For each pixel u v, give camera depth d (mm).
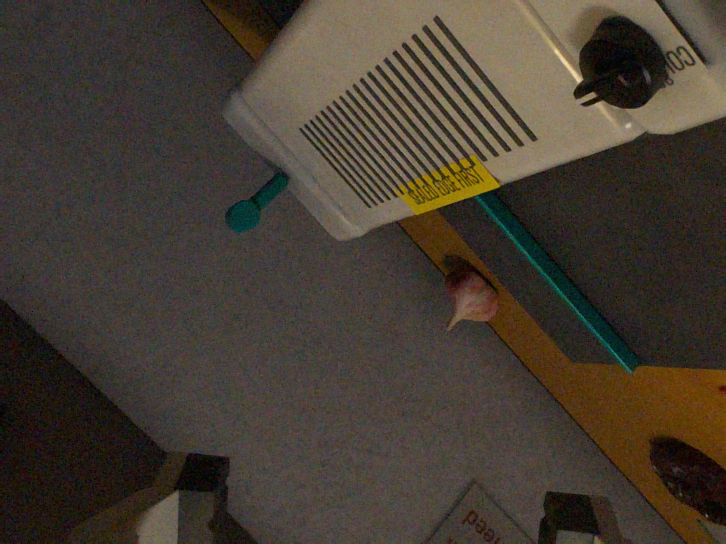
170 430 784
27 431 761
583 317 604
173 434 785
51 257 760
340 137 559
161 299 788
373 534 843
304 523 820
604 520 212
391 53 441
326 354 838
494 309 825
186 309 795
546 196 546
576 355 687
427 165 502
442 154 480
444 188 507
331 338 840
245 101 632
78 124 774
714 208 446
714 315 515
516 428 902
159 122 798
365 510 841
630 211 496
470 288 805
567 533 208
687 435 766
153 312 785
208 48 818
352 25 449
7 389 757
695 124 333
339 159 586
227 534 812
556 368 858
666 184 457
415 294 873
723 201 437
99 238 774
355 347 848
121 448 785
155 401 781
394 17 416
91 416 778
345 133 549
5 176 752
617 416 840
